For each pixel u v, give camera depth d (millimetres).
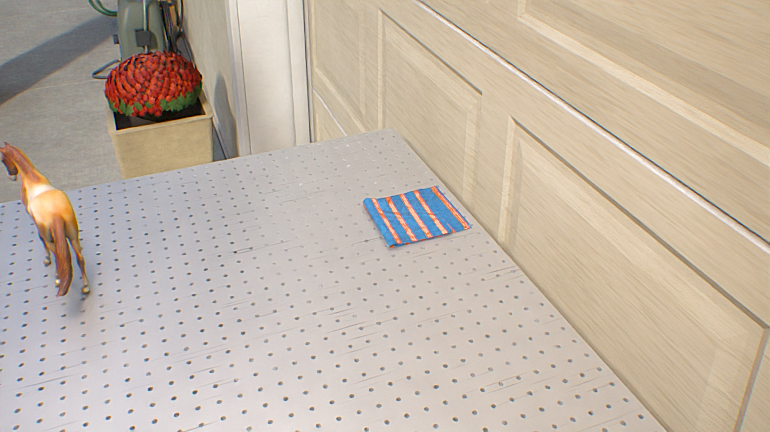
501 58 1106
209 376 843
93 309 951
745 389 730
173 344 891
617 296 907
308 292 976
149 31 3841
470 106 1232
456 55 1247
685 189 764
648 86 796
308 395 816
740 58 665
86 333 910
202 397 815
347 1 1814
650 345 858
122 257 1051
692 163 744
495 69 1120
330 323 921
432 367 851
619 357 922
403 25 1465
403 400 808
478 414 789
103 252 1062
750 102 665
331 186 1220
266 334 905
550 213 1031
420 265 1025
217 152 3222
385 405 802
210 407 803
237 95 2275
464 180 1299
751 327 710
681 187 769
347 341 892
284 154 1323
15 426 783
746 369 724
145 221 1134
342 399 810
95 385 833
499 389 820
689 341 792
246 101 2283
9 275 1017
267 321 926
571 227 984
